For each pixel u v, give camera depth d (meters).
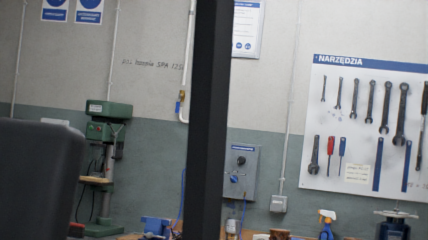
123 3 5.503
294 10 5.223
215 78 2.005
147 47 5.453
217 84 2.015
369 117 5.064
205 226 2.029
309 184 5.157
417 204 5.005
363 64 5.096
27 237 2.012
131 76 5.475
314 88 5.166
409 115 5.019
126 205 5.458
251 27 5.283
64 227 2.047
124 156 5.471
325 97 5.148
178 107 5.284
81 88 5.559
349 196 5.108
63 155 2.034
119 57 5.499
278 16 5.247
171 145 5.395
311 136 5.162
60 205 2.030
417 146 5.002
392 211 4.816
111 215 5.482
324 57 5.156
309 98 5.172
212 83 1.996
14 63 5.687
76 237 4.927
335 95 5.133
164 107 5.413
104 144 5.155
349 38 5.134
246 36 5.289
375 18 5.098
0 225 2.051
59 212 2.028
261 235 4.946
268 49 5.257
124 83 5.485
